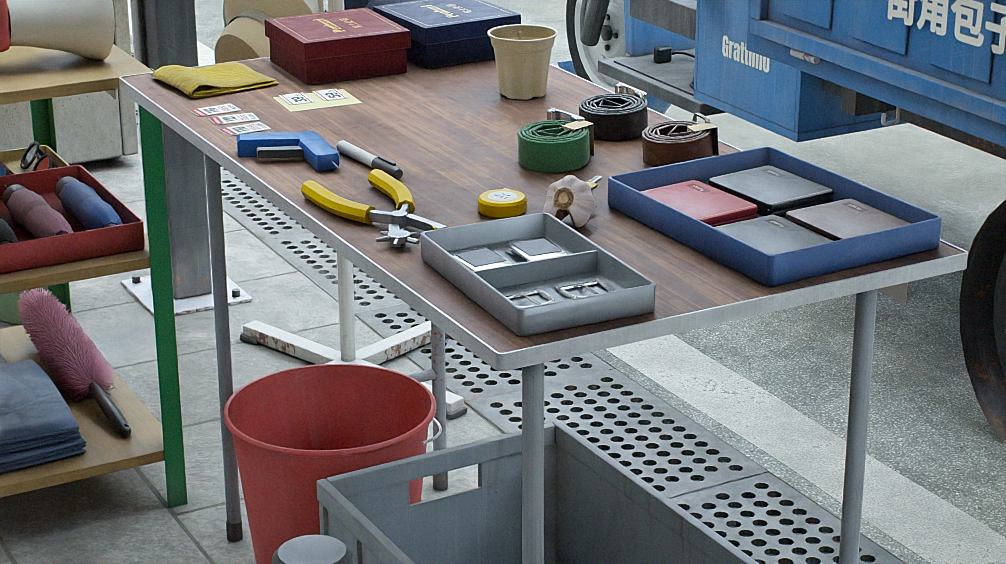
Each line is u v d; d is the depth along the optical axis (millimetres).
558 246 2051
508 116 2524
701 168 2237
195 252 3840
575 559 2705
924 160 4726
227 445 2891
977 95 3078
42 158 3235
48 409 3031
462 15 2788
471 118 2516
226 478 2912
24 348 3393
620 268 1936
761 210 2138
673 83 4297
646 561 2533
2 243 2841
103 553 2915
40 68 2835
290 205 2200
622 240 2081
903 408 3389
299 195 2225
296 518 2666
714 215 2090
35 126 3392
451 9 2823
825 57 3398
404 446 2666
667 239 2084
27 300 3395
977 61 3072
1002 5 3009
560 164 2297
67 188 3037
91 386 3163
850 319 3773
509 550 2709
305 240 4205
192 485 3122
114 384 3248
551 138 2293
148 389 3473
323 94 2619
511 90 2595
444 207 2184
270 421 2848
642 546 2535
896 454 3220
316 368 2870
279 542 2700
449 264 1955
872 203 2135
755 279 1964
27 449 2966
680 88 4258
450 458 2604
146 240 2968
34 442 2957
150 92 2637
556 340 1824
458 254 1996
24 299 3396
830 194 2167
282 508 2667
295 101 2588
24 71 2819
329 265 4060
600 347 1845
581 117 2348
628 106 2431
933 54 3161
